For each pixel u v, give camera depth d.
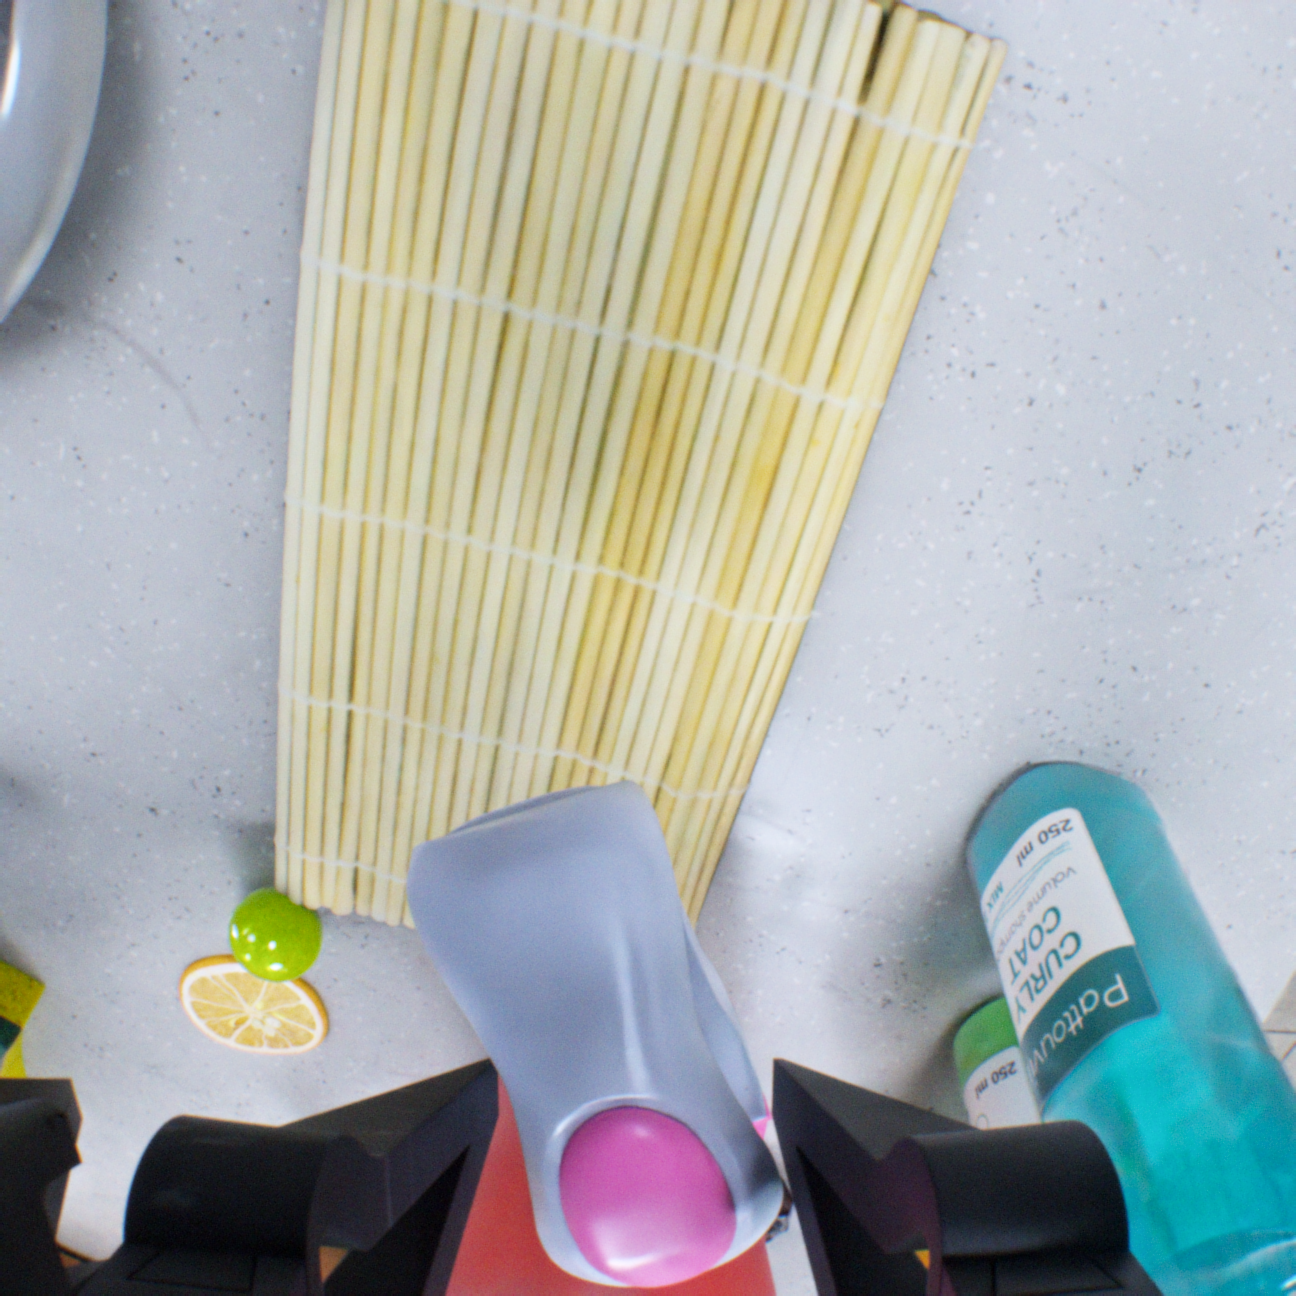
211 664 0.252
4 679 0.257
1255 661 0.242
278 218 0.195
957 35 0.163
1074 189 0.187
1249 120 0.178
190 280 0.201
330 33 0.168
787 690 0.251
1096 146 0.183
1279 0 0.166
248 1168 0.097
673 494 0.216
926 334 0.204
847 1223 0.136
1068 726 0.254
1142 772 0.261
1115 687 0.248
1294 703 0.249
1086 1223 0.093
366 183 0.181
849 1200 0.123
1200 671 0.244
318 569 0.226
